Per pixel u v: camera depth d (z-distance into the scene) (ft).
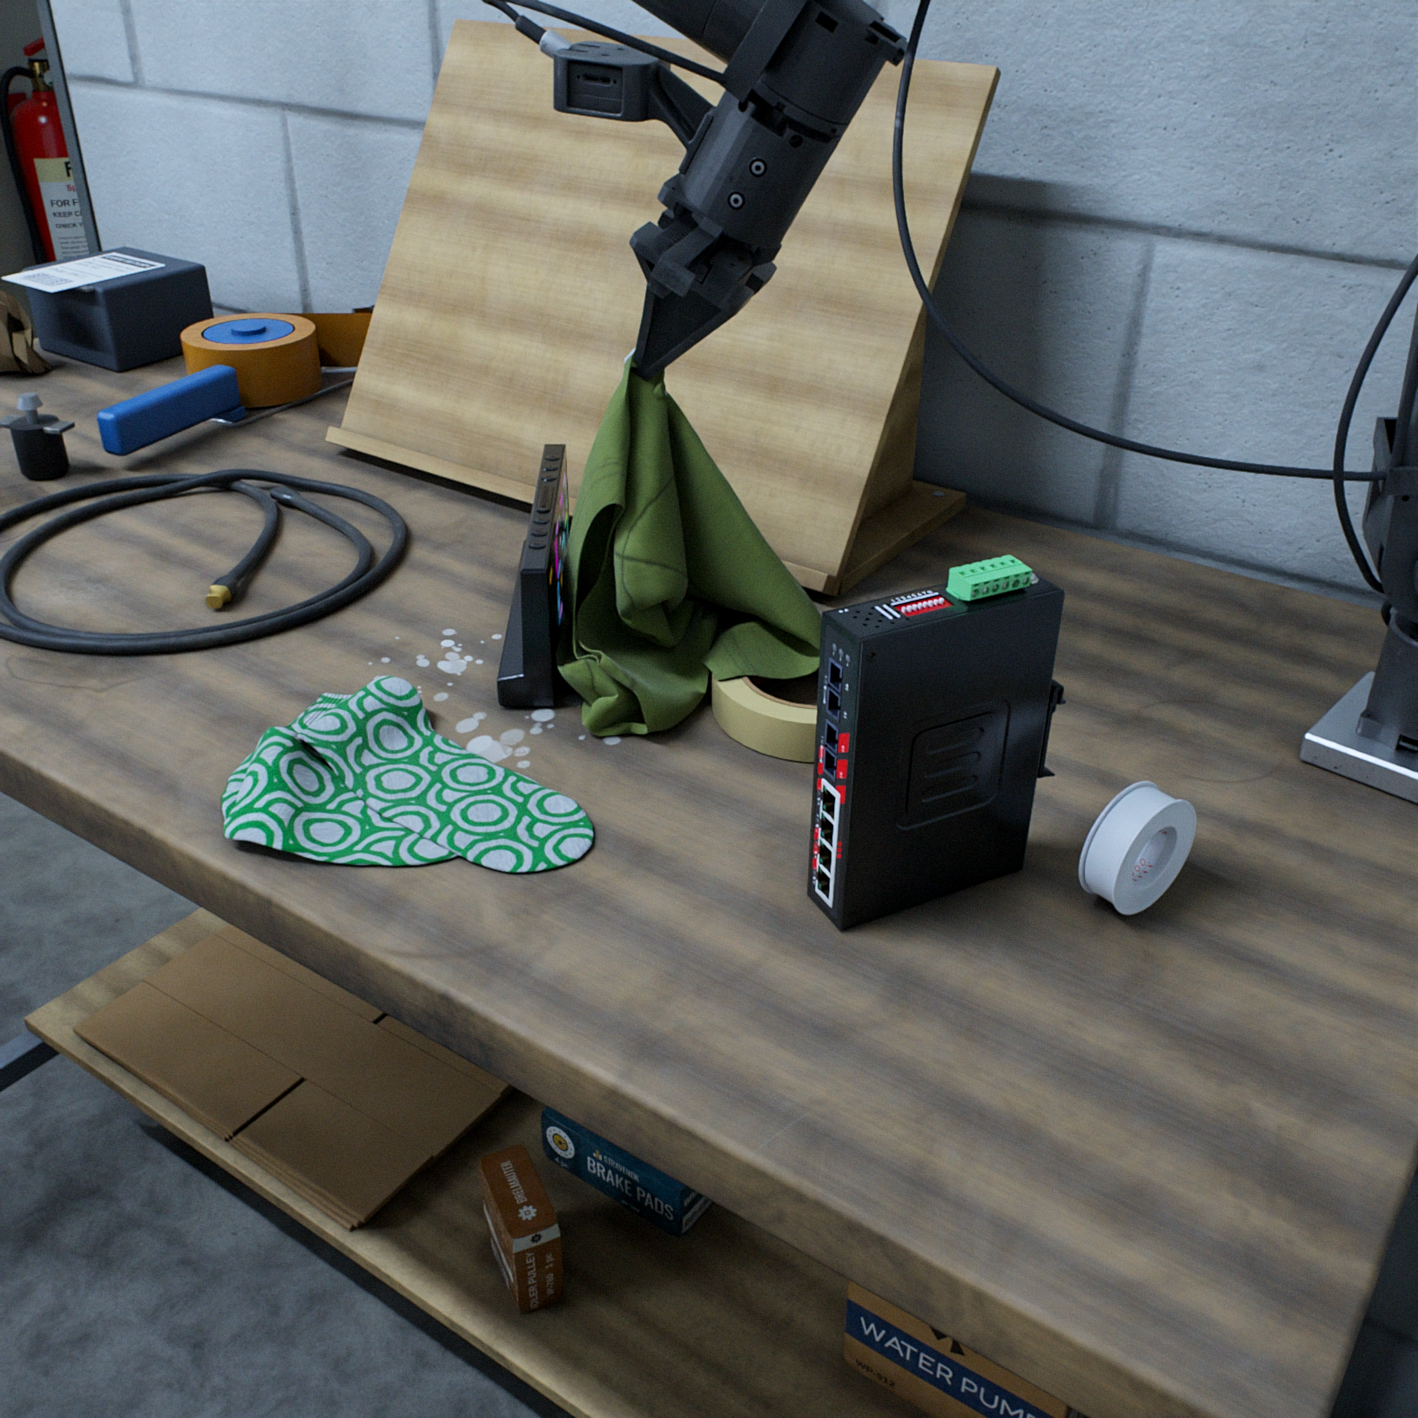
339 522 3.155
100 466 3.498
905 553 3.103
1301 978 1.931
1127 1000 1.891
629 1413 3.796
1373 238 2.678
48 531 3.123
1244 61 2.679
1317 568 3.003
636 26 3.401
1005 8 2.891
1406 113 2.563
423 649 2.708
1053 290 3.080
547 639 2.445
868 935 2.000
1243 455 2.993
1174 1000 1.892
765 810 2.260
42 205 8.563
